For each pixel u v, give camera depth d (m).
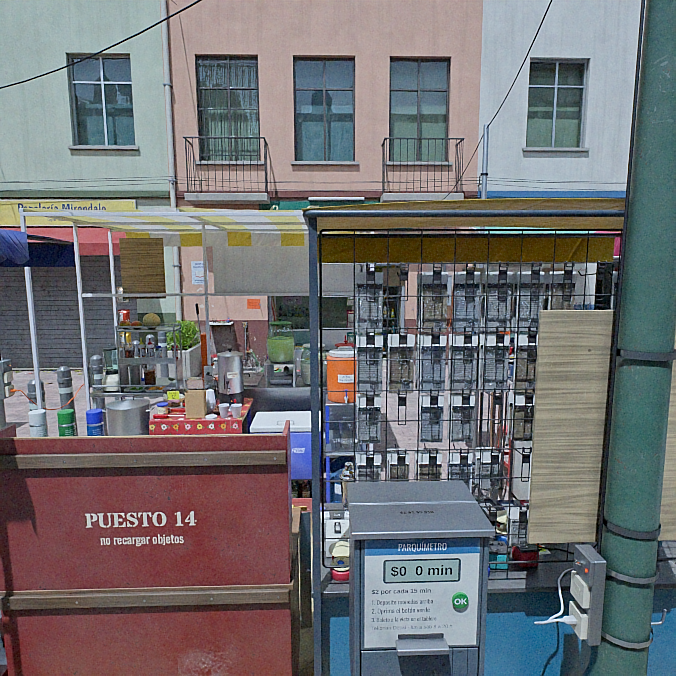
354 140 8.797
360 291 1.517
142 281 4.032
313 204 8.773
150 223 3.943
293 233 5.029
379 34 8.469
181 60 8.420
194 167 8.673
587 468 1.464
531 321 1.548
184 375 7.977
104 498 1.616
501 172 8.865
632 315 1.296
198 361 8.489
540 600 1.685
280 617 1.698
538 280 1.504
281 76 8.511
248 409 3.835
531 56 8.604
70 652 1.689
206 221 4.024
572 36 8.580
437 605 0.941
